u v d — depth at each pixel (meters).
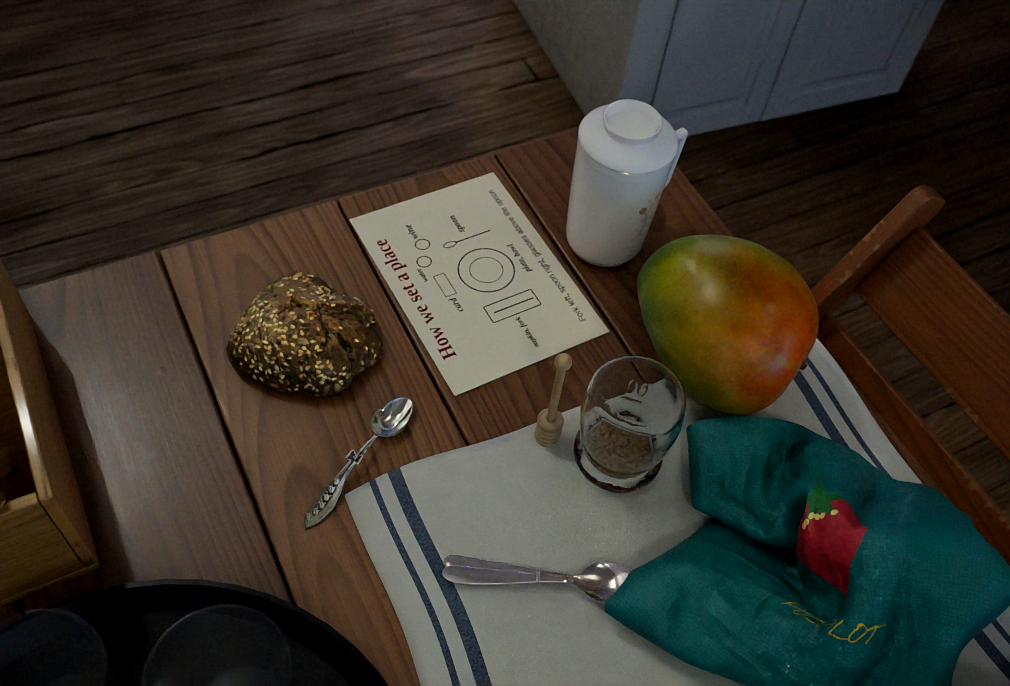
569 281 0.846
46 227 1.798
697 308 0.713
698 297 0.716
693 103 2.027
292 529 0.688
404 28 2.245
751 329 0.698
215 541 0.678
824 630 0.604
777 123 2.166
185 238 1.813
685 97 2.002
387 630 0.652
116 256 1.773
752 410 0.729
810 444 0.734
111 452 0.711
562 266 0.857
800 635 0.610
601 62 1.969
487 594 0.672
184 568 0.664
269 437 0.730
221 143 1.969
